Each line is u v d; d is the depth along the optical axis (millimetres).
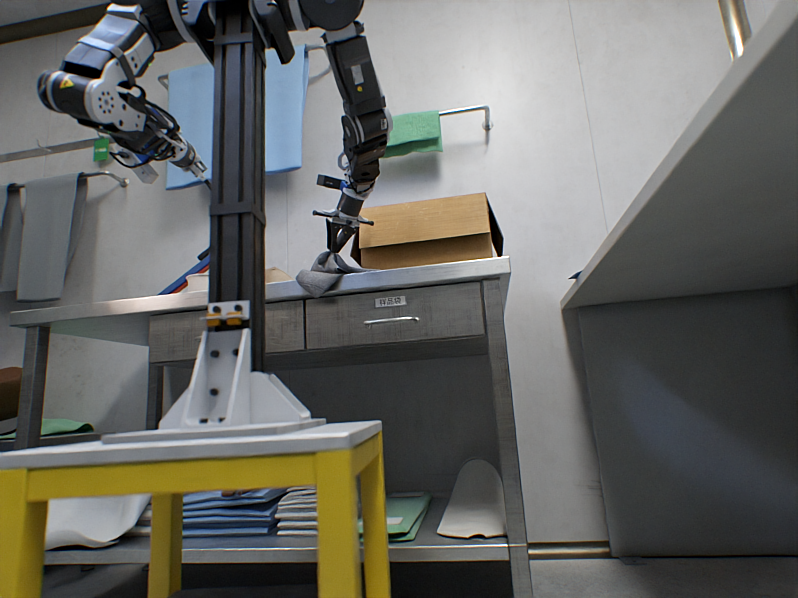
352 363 1518
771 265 1166
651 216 775
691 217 791
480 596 1202
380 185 1816
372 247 1258
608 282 1236
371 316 1107
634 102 1704
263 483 465
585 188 1675
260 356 674
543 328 1608
